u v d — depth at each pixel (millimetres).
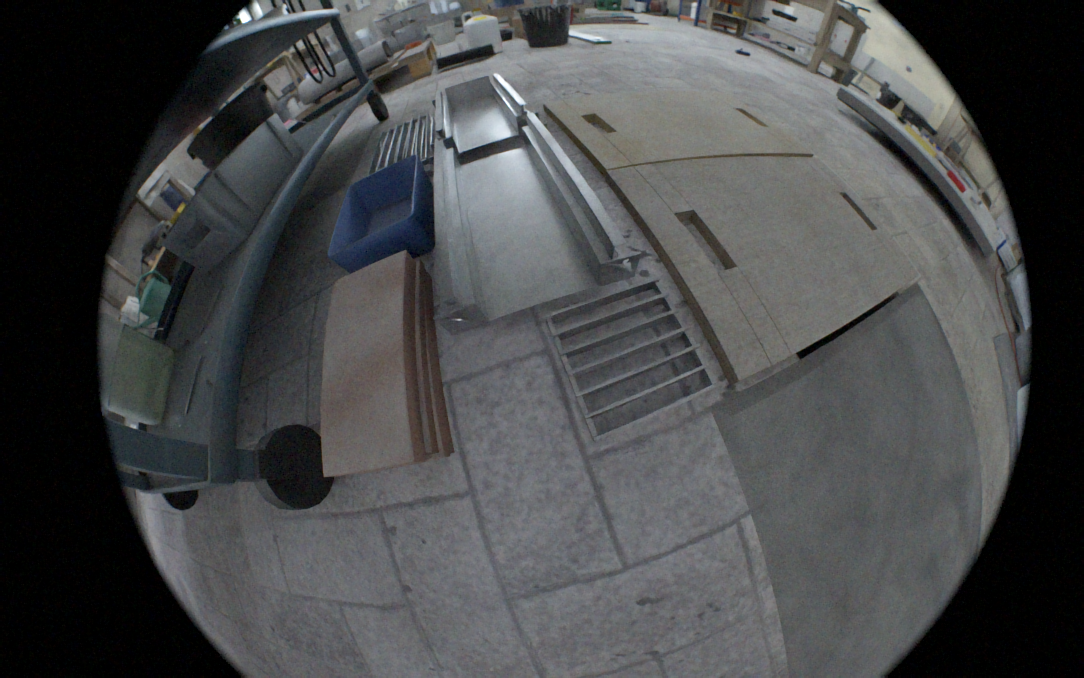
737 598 169
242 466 130
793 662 113
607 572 197
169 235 138
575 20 1393
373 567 200
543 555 207
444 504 229
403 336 227
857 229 309
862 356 243
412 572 200
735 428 234
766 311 261
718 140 406
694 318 287
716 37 1326
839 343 256
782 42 1987
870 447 200
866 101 497
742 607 164
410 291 265
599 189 379
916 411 200
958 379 194
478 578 199
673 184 349
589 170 402
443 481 238
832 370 242
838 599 136
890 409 211
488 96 549
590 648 164
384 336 227
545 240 310
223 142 249
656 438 242
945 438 169
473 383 276
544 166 320
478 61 895
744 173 361
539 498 229
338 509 225
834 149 464
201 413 141
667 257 300
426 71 865
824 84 931
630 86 582
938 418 185
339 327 236
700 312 272
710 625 161
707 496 216
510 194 351
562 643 168
